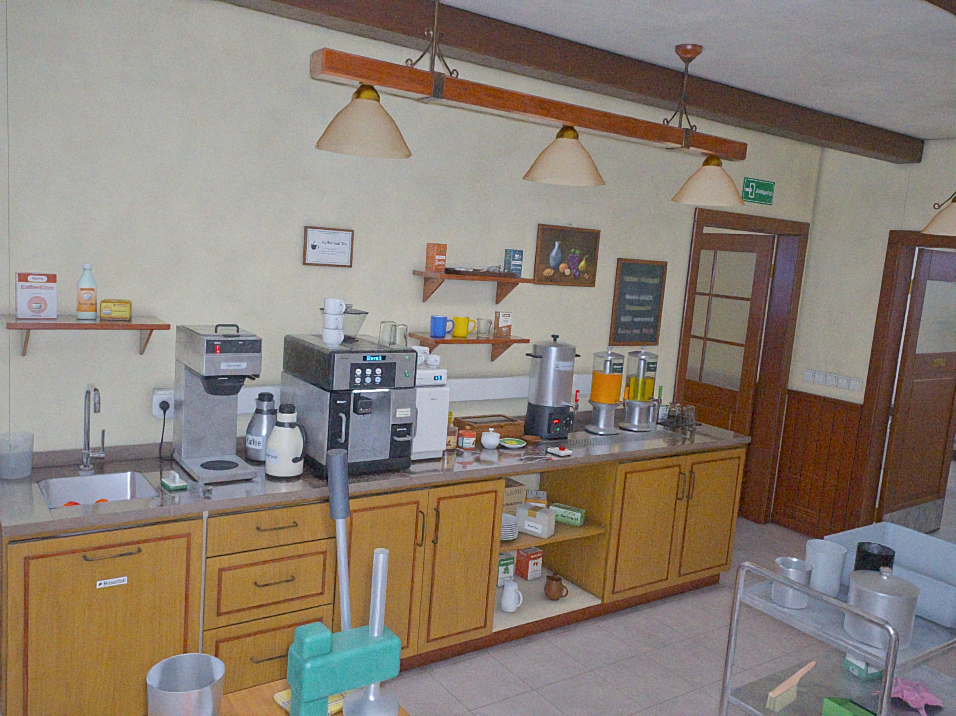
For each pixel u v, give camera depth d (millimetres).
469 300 4003
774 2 2617
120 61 2939
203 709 1588
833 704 2366
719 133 4871
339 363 2999
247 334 2936
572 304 4406
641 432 4349
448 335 3829
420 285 3825
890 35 2881
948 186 4844
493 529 3501
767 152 5163
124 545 2602
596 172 2902
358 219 3583
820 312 5530
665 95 3617
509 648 3698
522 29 3116
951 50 3013
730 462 4419
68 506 2575
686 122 4691
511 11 2936
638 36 3133
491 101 2679
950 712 2474
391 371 3134
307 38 3321
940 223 3928
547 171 2850
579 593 4076
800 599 2340
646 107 4488
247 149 3252
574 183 3100
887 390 5244
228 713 1718
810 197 5508
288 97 3314
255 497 2821
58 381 2990
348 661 1147
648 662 3676
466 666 3511
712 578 4612
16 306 2766
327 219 3498
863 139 4570
